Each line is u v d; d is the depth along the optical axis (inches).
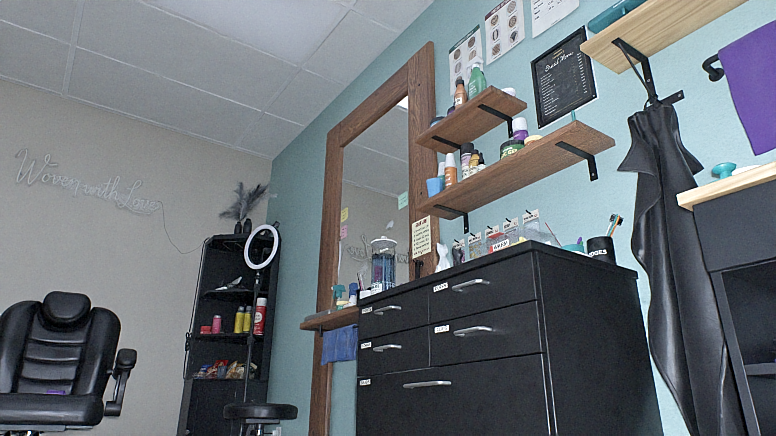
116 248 138.78
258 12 112.35
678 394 48.14
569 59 73.02
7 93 135.27
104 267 135.69
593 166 65.80
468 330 50.46
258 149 167.80
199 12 112.56
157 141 154.33
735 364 35.74
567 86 72.20
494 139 83.12
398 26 115.68
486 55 89.41
